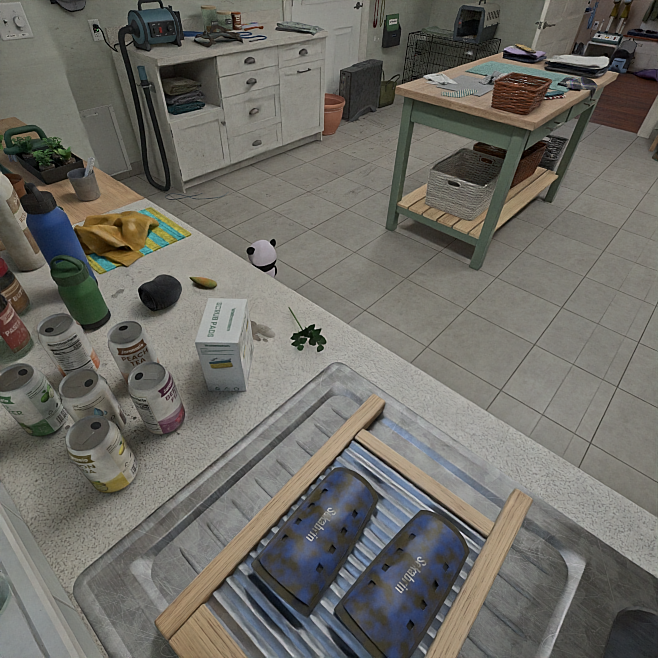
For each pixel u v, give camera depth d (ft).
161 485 2.048
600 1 22.147
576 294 8.056
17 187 3.705
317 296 7.761
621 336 7.244
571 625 1.679
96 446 1.759
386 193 10.870
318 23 13.250
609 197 11.123
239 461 2.143
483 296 7.919
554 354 6.885
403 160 8.351
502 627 1.684
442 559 1.698
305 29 10.891
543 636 1.666
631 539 1.935
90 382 2.004
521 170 9.459
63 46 8.709
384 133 14.048
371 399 2.337
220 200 10.310
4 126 5.402
